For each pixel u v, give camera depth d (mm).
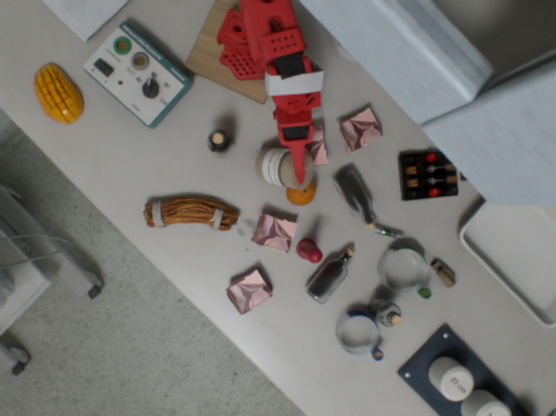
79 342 1627
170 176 757
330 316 778
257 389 1673
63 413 1625
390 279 784
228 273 765
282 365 773
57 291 1620
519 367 802
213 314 764
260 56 624
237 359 1667
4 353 1479
